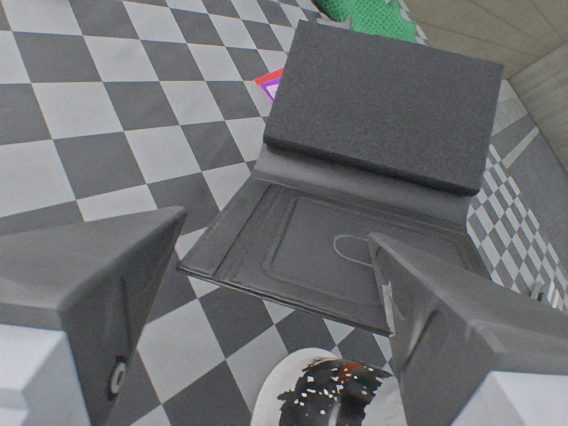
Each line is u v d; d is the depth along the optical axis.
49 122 0.140
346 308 0.081
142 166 0.157
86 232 0.062
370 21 0.367
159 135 0.170
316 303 0.080
